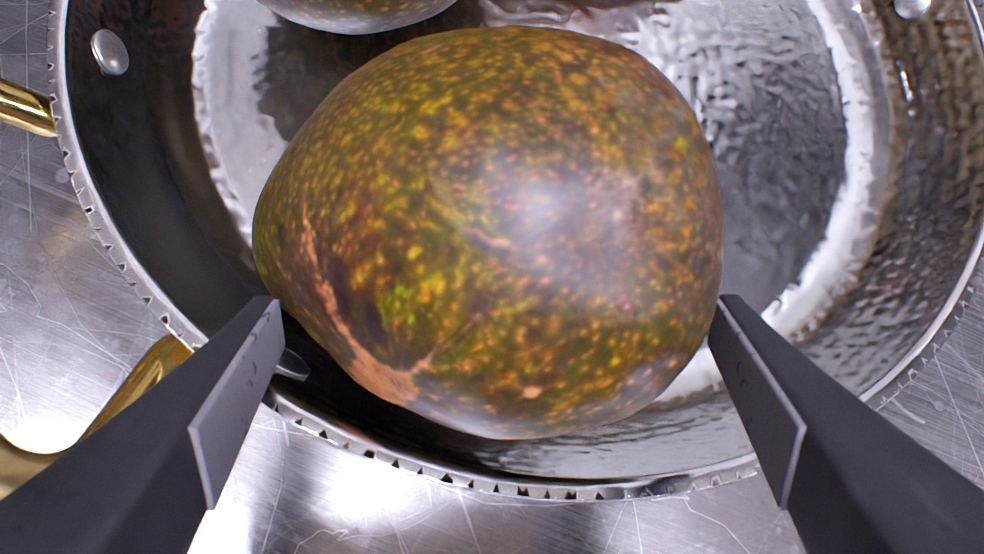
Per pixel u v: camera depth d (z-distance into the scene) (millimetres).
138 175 163
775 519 173
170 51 189
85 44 162
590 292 101
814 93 212
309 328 135
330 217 113
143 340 170
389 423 148
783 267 192
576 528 168
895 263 181
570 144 101
